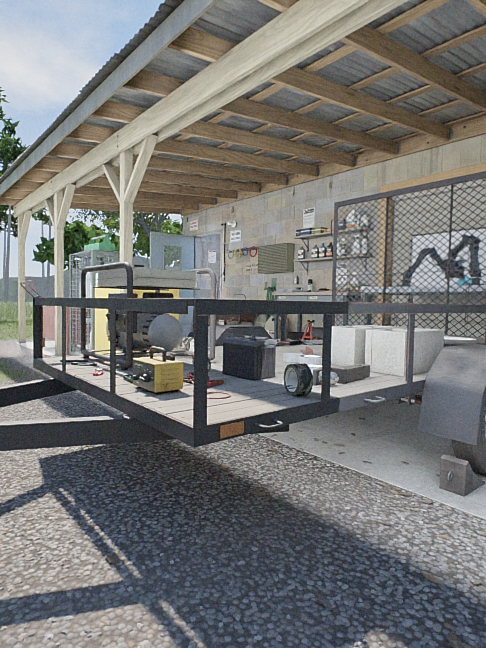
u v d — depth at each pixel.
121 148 3.744
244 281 7.411
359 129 4.653
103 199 7.192
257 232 7.129
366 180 5.494
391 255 5.405
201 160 5.485
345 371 1.659
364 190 5.519
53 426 1.252
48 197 5.578
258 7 2.413
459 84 3.414
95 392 1.552
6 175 5.675
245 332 3.148
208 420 1.121
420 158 4.933
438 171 4.775
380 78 3.350
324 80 3.292
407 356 1.737
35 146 4.583
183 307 1.078
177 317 4.447
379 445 2.223
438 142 4.730
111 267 1.972
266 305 1.187
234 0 2.349
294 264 6.492
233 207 7.596
